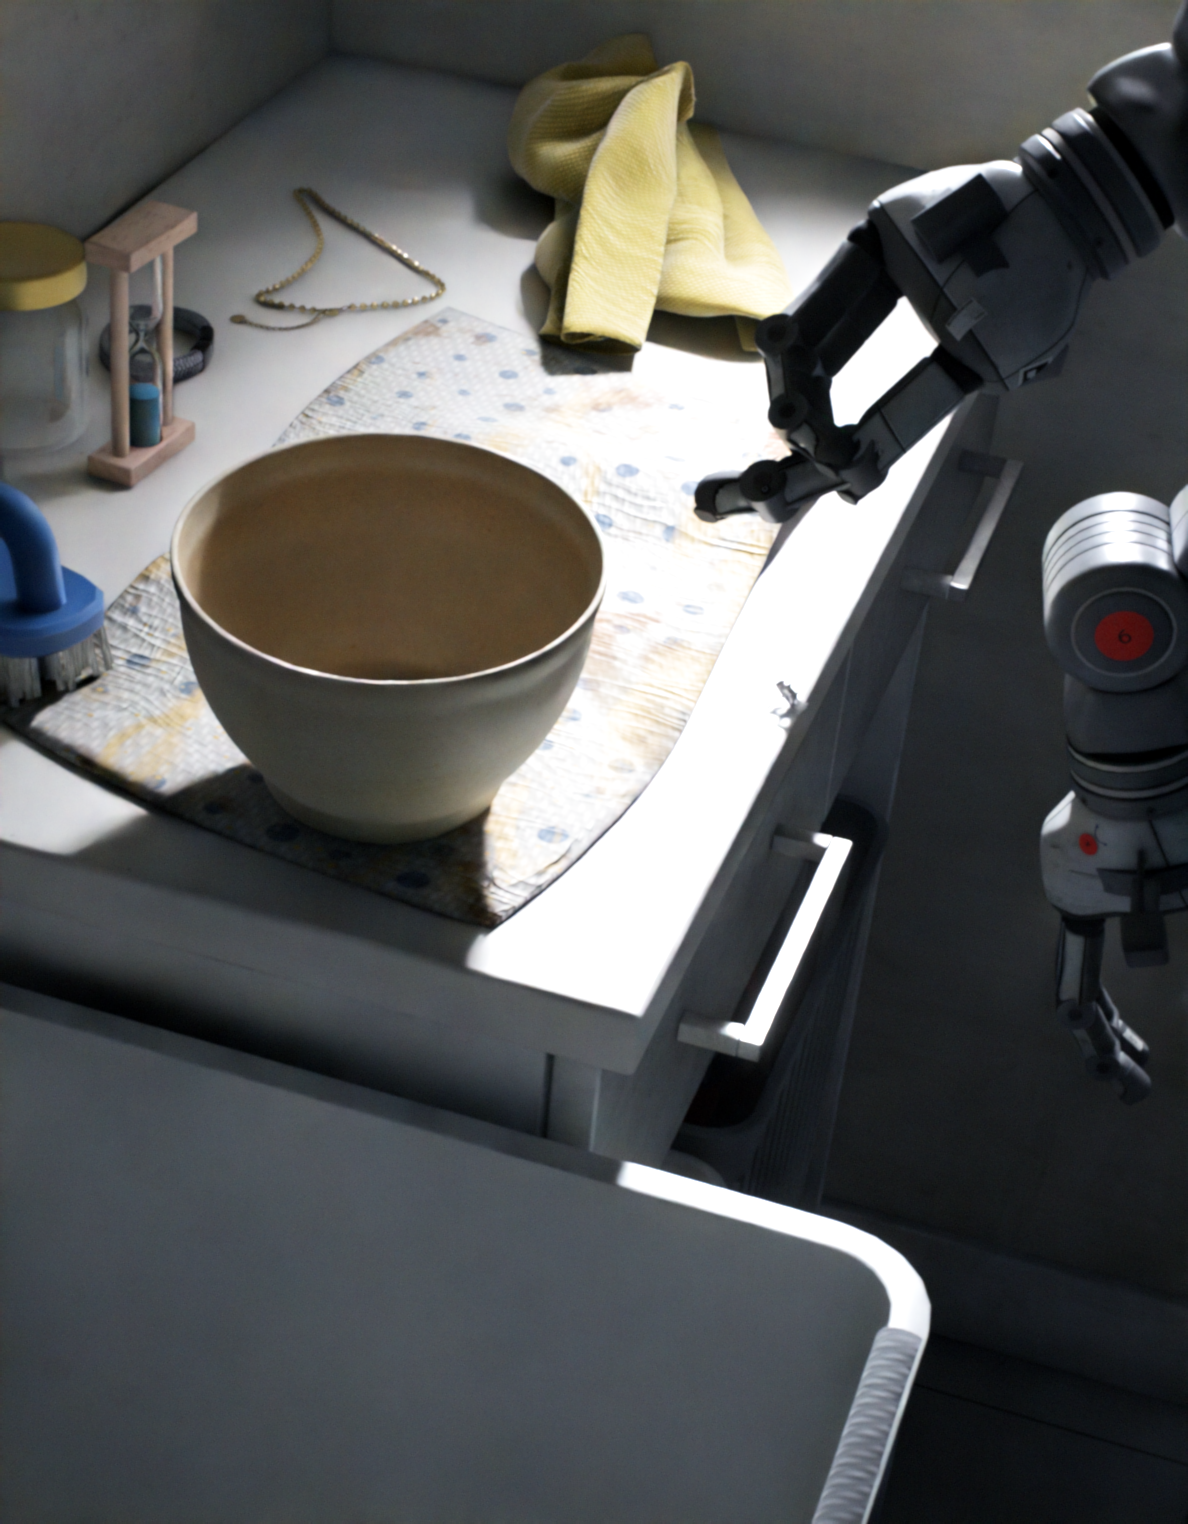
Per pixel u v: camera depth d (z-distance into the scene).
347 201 1.587
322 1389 1.119
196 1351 1.131
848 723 1.452
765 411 1.415
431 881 1.059
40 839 1.064
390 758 1.007
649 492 1.299
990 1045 2.037
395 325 1.460
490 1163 1.036
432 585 1.130
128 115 1.528
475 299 1.494
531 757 1.134
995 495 1.592
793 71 1.699
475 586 1.125
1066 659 1.149
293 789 1.045
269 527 1.101
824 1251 1.007
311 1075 1.057
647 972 1.030
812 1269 1.013
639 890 1.071
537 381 1.413
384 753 1.005
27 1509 1.209
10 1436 1.190
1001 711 1.888
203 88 1.614
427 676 1.136
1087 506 1.169
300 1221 1.079
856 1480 0.913
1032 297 1.008
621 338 1.424
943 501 1.604
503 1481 1.112
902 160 1.707
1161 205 1.014
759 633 1.235
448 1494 1.125
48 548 1.112
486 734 1.013
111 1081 1.075
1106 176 1.004
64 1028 1.069
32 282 1.258
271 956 1.048
